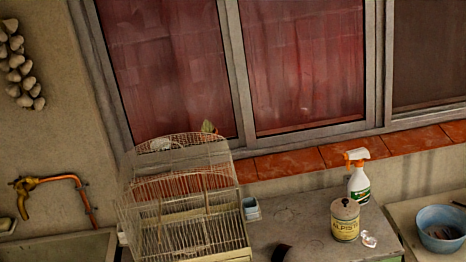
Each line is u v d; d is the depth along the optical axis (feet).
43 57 4.369
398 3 4.893
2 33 3.965
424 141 5.372
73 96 4.600
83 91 4.586
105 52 4.979
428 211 5.101
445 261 4.671
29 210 5.225
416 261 4.778
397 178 5.566
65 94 4.580
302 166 5.300
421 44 5.159
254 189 5.405
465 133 5.385
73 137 4.825
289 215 5.149
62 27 4.250
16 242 5.349
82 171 5.041
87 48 4.618
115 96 5.244
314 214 5.101
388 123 5.611
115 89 5.202
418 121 5.616
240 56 5.067
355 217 4.493
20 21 4.175
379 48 5.191
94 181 5.121
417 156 5.436
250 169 5.383
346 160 5.280
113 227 5.384
